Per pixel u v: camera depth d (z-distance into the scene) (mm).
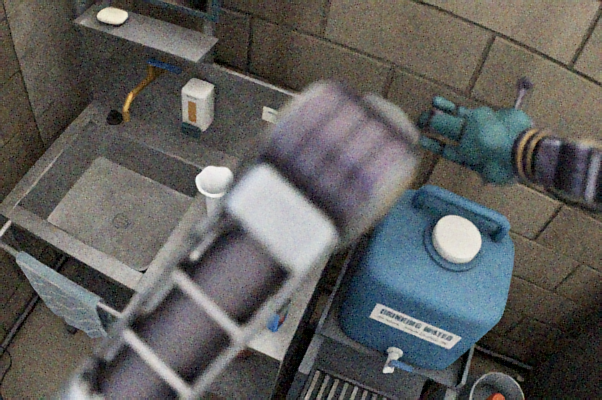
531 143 675
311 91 385
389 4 1135
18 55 1345
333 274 2094
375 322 1128
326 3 1205
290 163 379
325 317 1231
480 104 1234
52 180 1392
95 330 1350
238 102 1290
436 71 1220
